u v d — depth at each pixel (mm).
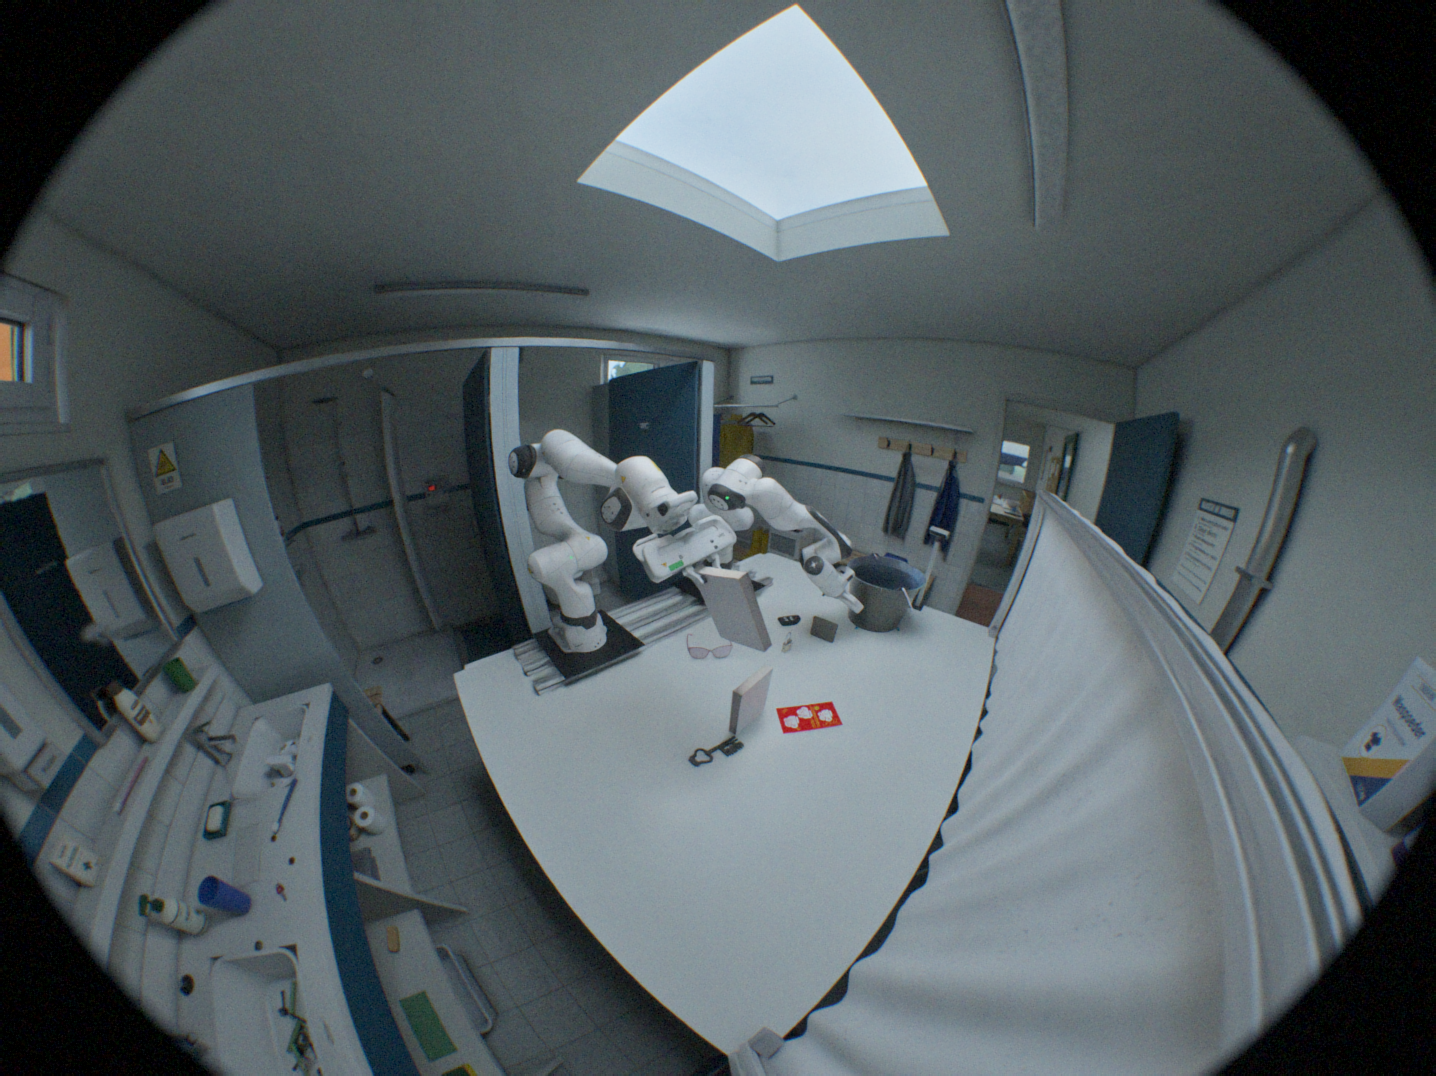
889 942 187
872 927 233
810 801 551
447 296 1003
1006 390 1658
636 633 1188
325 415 1120
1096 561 299
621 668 999
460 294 1031
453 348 771
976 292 997
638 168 591
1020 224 416
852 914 269
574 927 490
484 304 1353
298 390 907
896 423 2395
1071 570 511
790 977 161
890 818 471
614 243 969
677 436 1777
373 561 1635
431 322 1361
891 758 638
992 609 2631
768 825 498
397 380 1428
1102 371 1055
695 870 393
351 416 1268
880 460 2598
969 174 315
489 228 646
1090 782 143
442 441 1827
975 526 2128
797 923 269
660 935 248
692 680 966
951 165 309
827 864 390
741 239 994
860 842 428
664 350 1349
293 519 1051
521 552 1212
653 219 807
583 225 786
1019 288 794
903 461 2365
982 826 281
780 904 313
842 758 664
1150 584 173
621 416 2099
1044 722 336
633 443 2077
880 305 1532
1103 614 285
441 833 708
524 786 533
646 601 1337
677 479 1870
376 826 466
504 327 1818
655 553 618
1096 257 348
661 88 201
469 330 1647
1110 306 534
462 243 681
